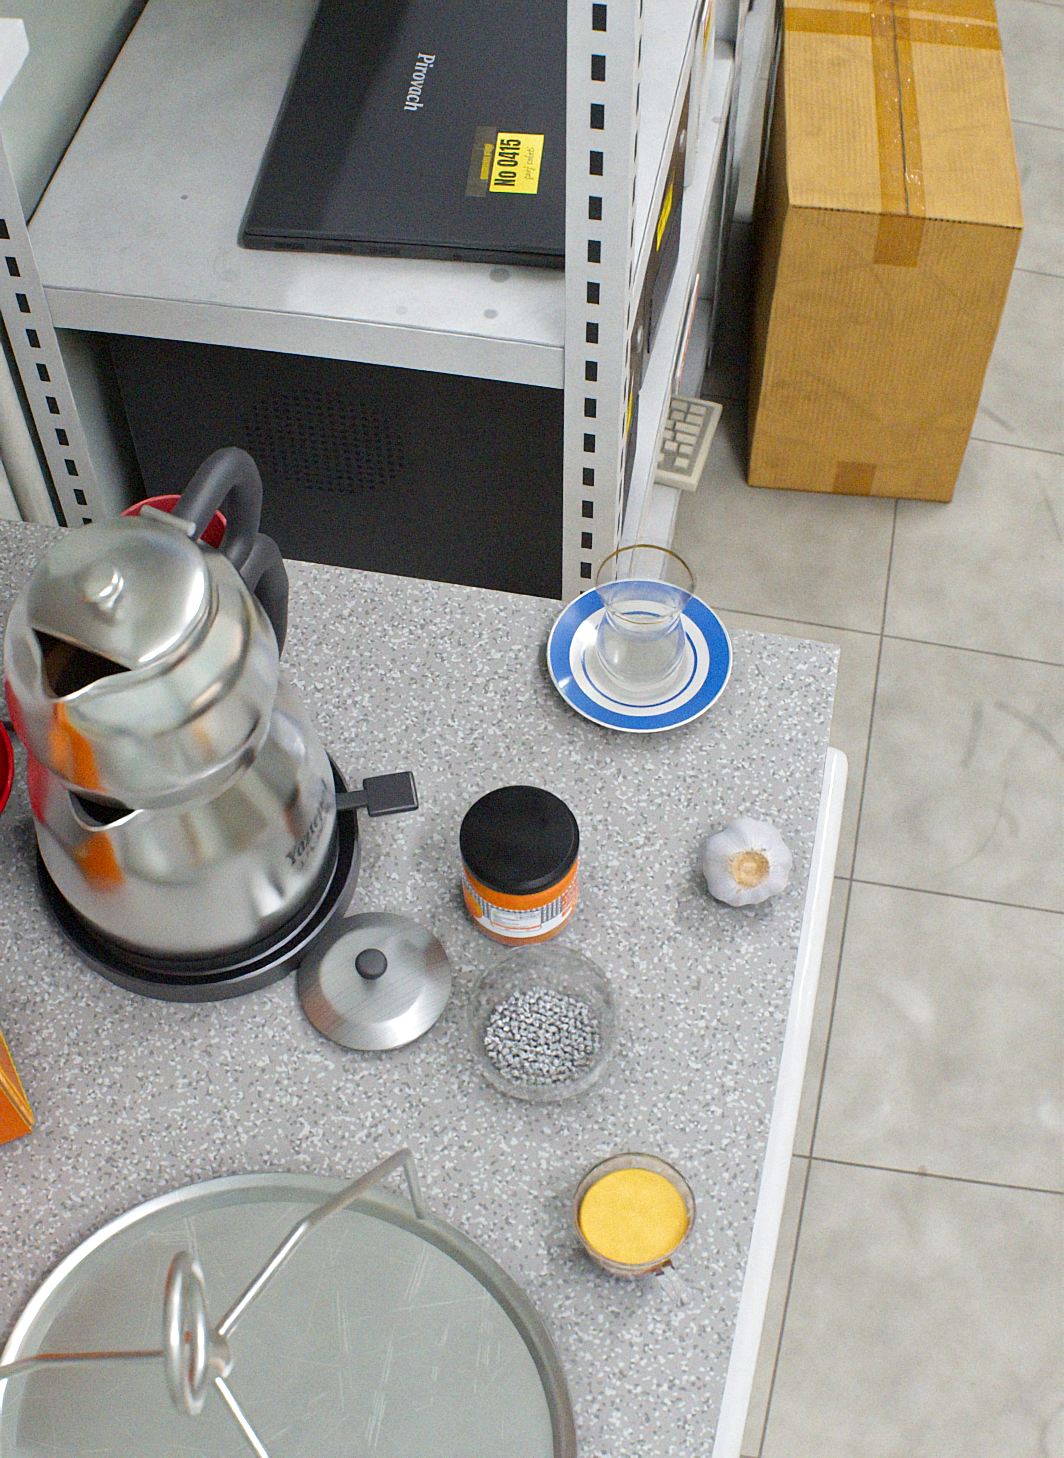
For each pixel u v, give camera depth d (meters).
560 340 1.283
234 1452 0.979
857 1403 1.863
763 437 2.356
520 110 1.369
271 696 0.979
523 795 1.096
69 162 1.385
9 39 0.831
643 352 1.771
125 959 1.117
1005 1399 1.859
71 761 0.943
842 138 2.071
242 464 0.990
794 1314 1.914
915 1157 1.998
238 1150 1.072
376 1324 1.017
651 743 1.204
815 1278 1.933
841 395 2.276
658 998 1.118
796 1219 1.967
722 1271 1.034
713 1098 1.086
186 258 1.328
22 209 1.382
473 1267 1.025
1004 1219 1.960
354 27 1.424
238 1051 1.103
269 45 1.450
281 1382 0.999
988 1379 1.871
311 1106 1.086
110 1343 1.009
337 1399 0.995
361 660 1.237
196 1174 1.065
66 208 1.359
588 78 1.070
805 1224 1.964
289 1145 1.074
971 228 2.015
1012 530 2.411
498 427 1.493
